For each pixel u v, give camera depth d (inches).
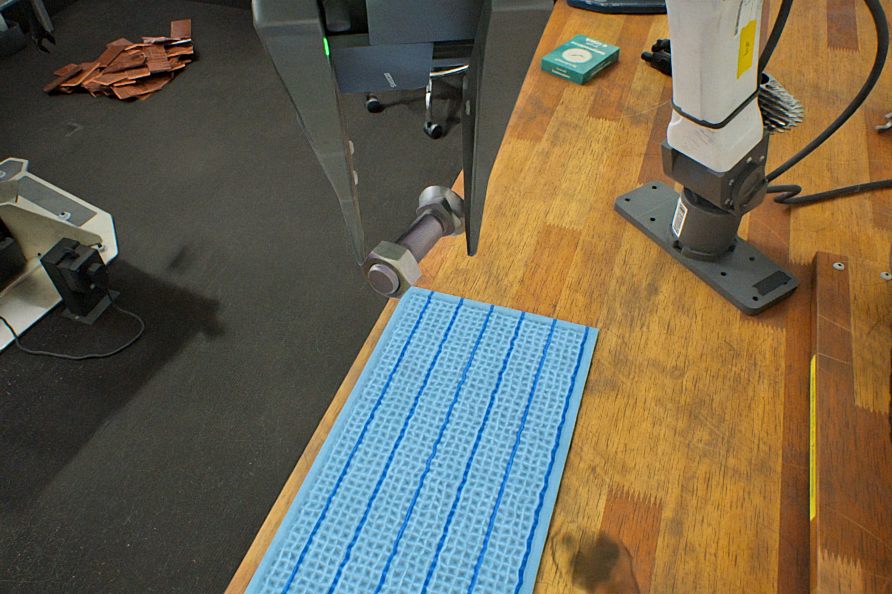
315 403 64.48
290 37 9.04
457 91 101.32
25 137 95.92
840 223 30.17
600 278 28.26
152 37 115.30
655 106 36.84
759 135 23.80
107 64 107.40
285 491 22.14
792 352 25.43
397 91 101.74
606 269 28.60
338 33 12.04
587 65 38.52
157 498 58.32
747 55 20.94
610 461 22.58
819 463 21.56
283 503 21.86
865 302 26.05
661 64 38.77
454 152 91.01
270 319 71.77
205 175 88.93
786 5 19.98
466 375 24.94
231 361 68.12
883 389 23.37
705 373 24.88
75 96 103.03
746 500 21.54
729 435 23.13
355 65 11.51
